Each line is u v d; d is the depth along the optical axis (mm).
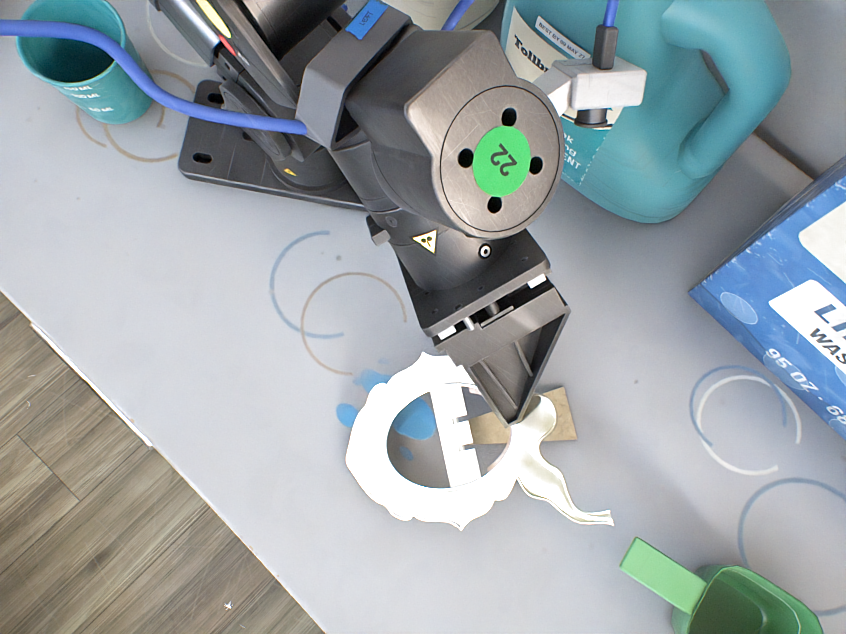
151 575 1336
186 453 488
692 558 473
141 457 1378
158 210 523
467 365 380
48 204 524
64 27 264
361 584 471
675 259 513
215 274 513
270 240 518
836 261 360
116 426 1390
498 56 255
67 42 519
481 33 250
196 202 524
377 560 474
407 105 245
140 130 535
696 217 519
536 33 402
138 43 549
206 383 498
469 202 269
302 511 480
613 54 342
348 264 514
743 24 354
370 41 294
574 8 372
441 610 467
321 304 508
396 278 512
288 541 476
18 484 1370
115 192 526
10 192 526
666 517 478
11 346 1422
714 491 481
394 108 252
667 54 383
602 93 344
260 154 519
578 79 338
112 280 513
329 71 285
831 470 484
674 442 488
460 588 470
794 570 472
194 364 500
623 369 498
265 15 283
